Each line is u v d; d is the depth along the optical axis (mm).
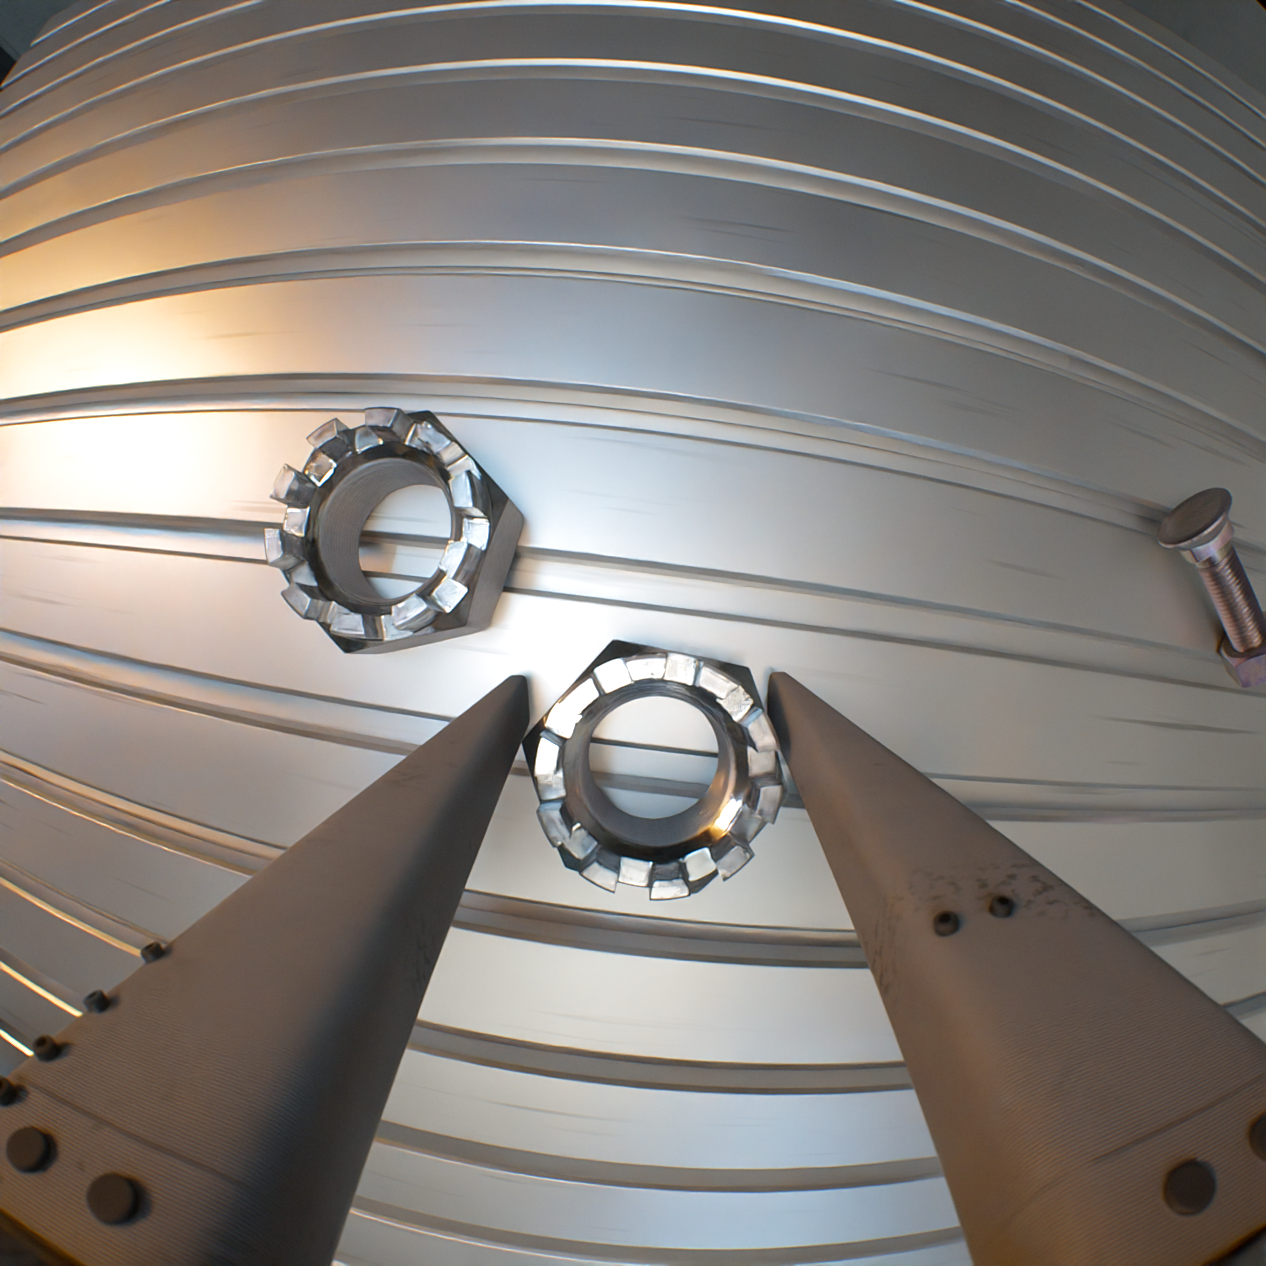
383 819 79
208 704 158
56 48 164
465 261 160
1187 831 144
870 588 148
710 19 159
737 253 151
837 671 147
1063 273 149
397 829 77
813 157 151
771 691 135
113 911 149
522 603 149
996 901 55
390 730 161
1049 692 146
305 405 164
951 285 150
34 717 151
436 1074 146
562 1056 155
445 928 75
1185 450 147
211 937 53
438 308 151
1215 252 151
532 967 146
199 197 155
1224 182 150
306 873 66
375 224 153
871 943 68
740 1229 143
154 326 153
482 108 154
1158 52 152
